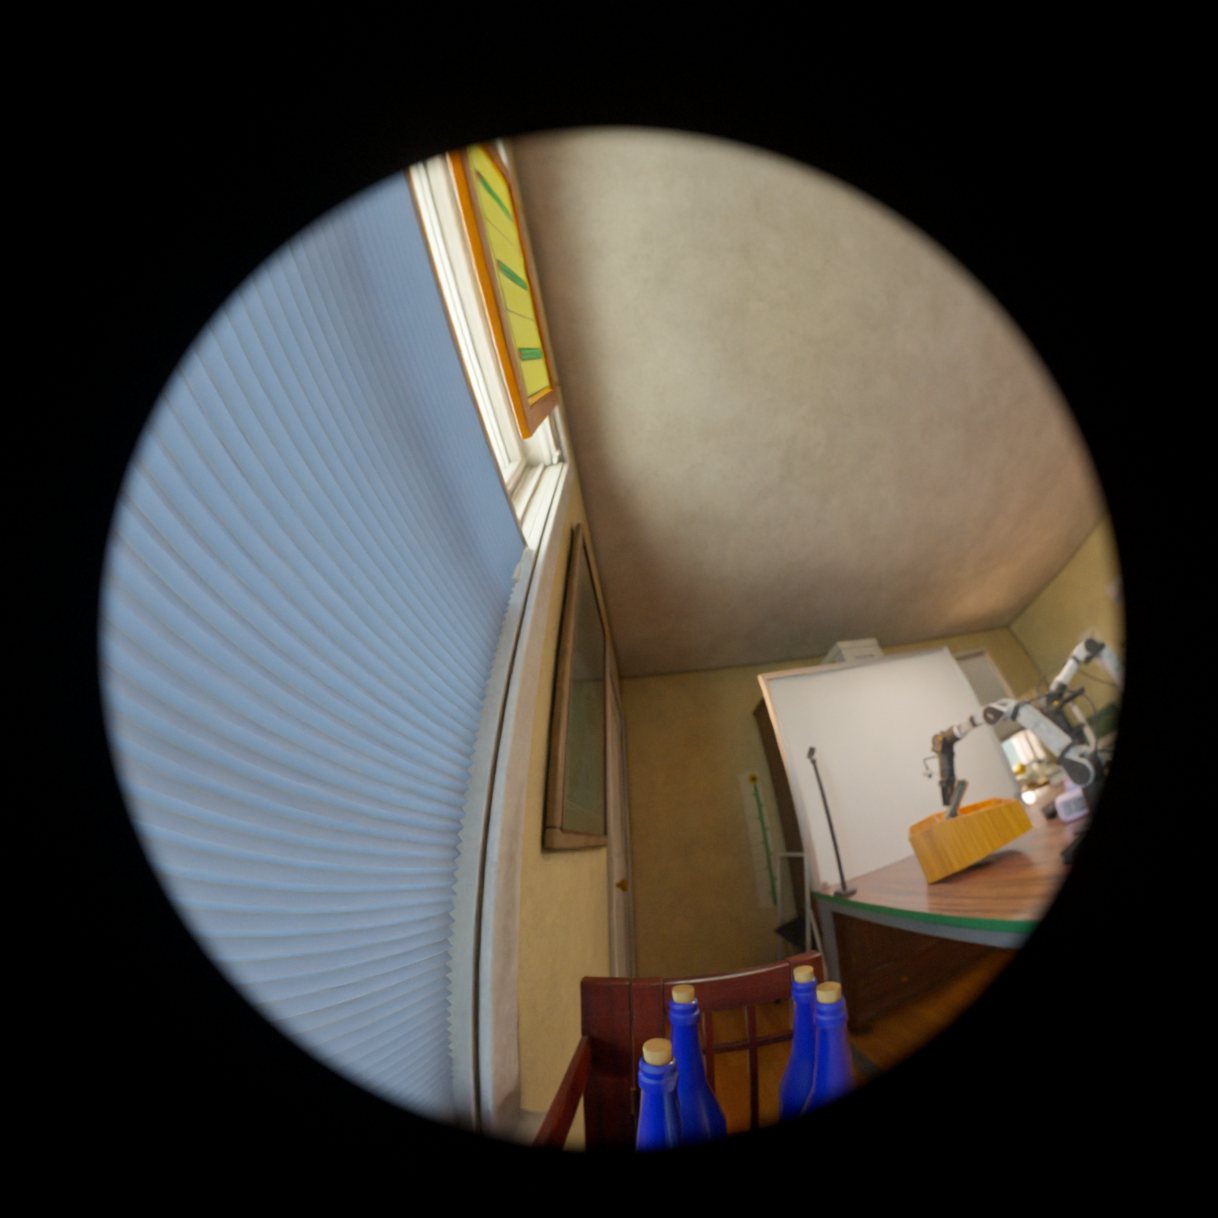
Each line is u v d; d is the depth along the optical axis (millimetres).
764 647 2240
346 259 85
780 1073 407
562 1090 96
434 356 229
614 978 230
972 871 363
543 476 803
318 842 108
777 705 1318
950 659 1227
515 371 334
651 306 665
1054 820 285
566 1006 315
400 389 189
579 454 1108
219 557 76
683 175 301
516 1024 165
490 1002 152
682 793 1879
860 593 1750
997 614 1918
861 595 1766
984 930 179
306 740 119
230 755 73
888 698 1211
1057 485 741
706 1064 142
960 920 232
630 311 680
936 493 1082
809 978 160
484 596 370
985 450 802
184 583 58
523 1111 99
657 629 2029
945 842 455
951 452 881
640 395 922
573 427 1017
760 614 1925
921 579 1610
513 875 261
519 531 509
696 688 2368
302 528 122
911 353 606
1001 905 185
